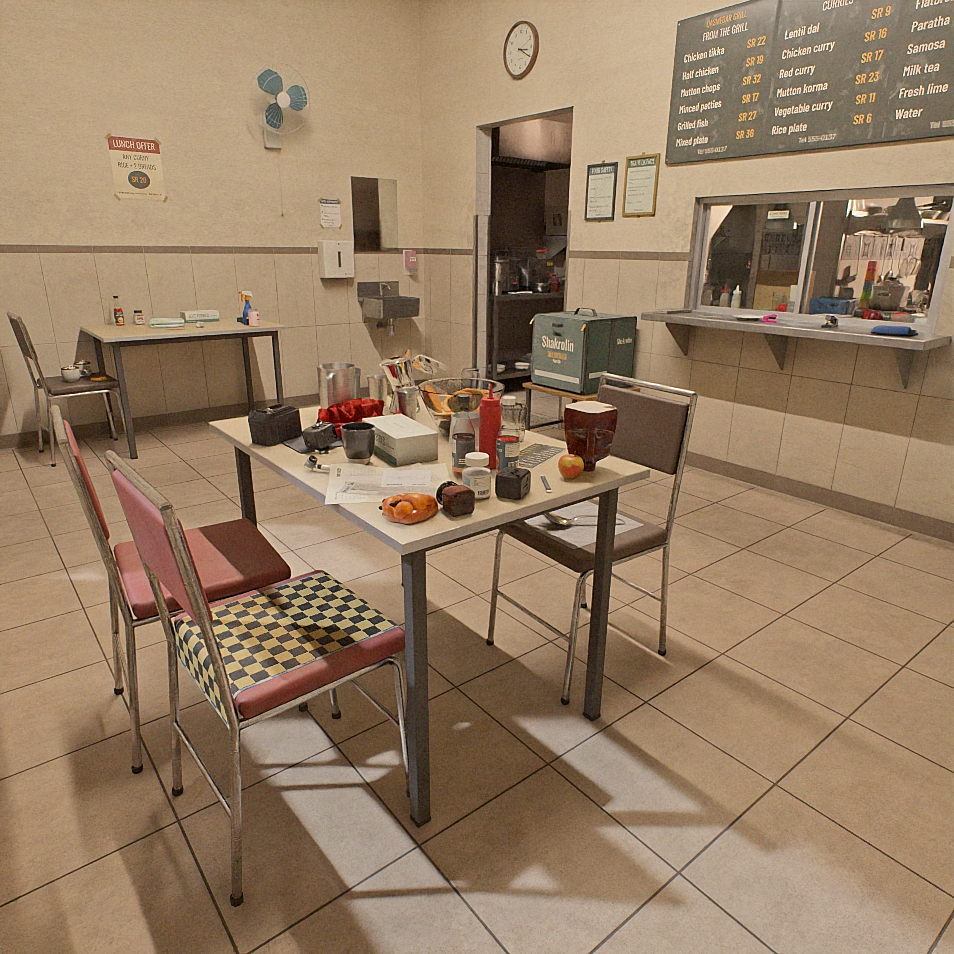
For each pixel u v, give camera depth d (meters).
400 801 1.595
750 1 3.232
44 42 3.851
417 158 5.515
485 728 1.840
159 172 4.378
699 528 3.173
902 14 2.769
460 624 2.345
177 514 3.269
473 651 2.189
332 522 3.195
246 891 1.369
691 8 3.492
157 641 2.225
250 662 1.336
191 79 4.358
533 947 1.266
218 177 4.609
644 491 3.648
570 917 1.323
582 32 4.053
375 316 5.341
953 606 2.500
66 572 2.683
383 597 2.519
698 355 3.857
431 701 1.946
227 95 4.514
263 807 1.574
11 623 2.320
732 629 2.332
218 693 1.303
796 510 3.405
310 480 1.533
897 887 1.393
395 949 1.259
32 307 4.138
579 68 4.122
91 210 4.200
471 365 5.553
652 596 2.142
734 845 1.487
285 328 4.429
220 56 4.428
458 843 1.484
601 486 1.539
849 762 1.732
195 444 4.411
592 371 3.947
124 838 1.488
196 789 1.623
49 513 3.264
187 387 4.838
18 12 3.748
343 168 5.145
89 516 1.451
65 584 2.588
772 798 1.616
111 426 4.438
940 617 2.424
